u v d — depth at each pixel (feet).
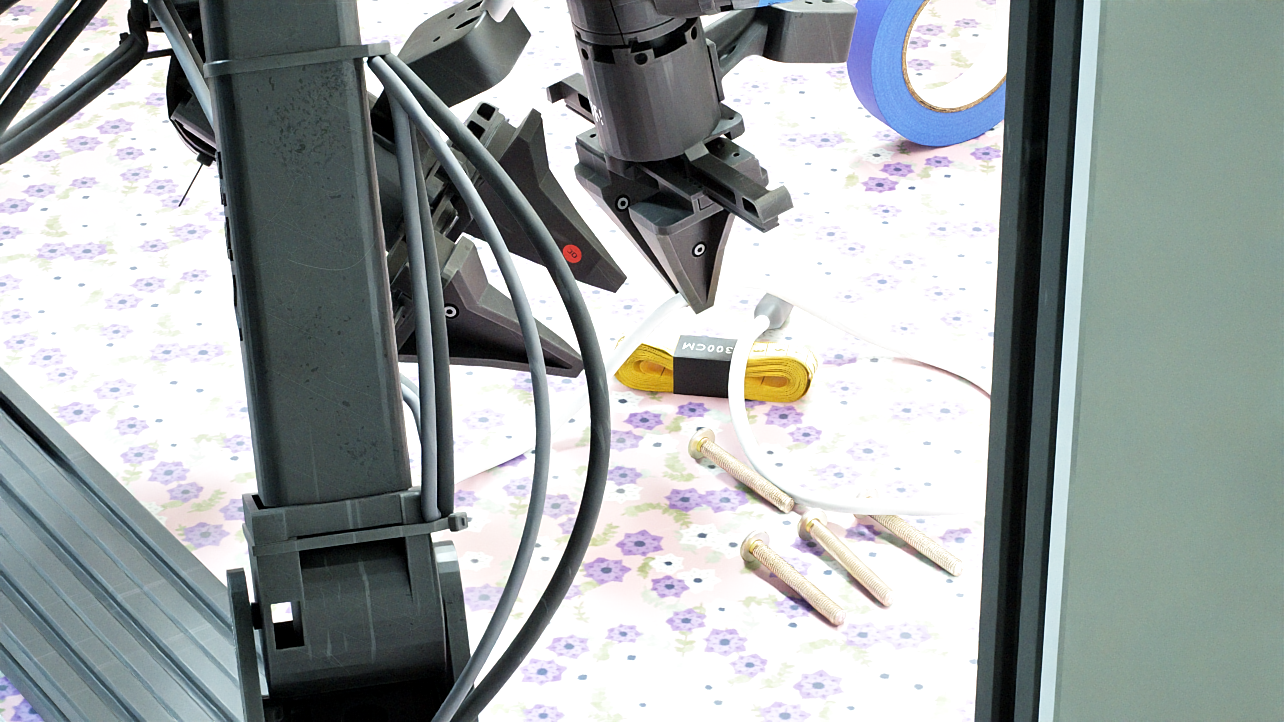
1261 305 1.993
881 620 4.292
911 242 5.234
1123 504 1.997
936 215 5.316
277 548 3.432
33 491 4.429
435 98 3.431
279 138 3.421
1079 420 1.934
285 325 3.438
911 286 5.104
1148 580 2.048
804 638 4.259
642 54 4.428
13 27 6.056
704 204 4.508
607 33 4.398
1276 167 1.942
